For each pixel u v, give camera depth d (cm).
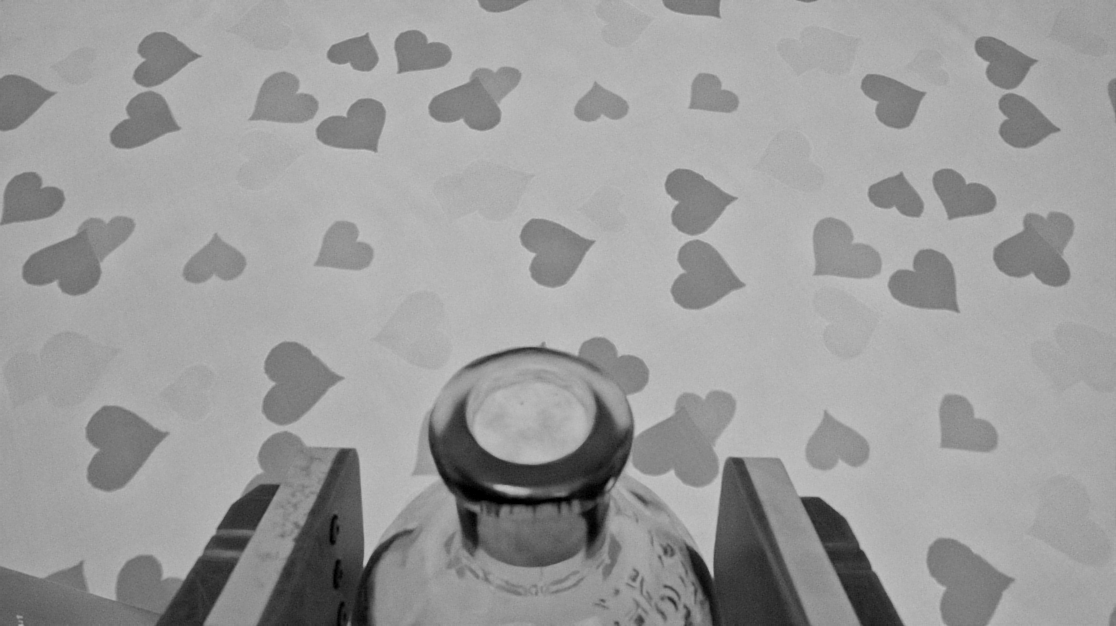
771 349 44.1
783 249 46.8
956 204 48.7
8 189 46.8
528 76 51.8
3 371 41.9
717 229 47.3
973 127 51.3
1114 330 45.3
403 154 48.8
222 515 39.2
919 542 39.8
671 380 43.1
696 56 53.0
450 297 44.7
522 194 47.9
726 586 11.1
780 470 10.8
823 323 44.9
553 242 46.5
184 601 8.7
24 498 39.1
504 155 49.0
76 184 47.1
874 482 41.0
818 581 8.8
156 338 43.1
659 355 43.7
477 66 52.0
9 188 46.8
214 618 7.9
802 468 41.2
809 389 43.1
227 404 41.6
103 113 49.4
